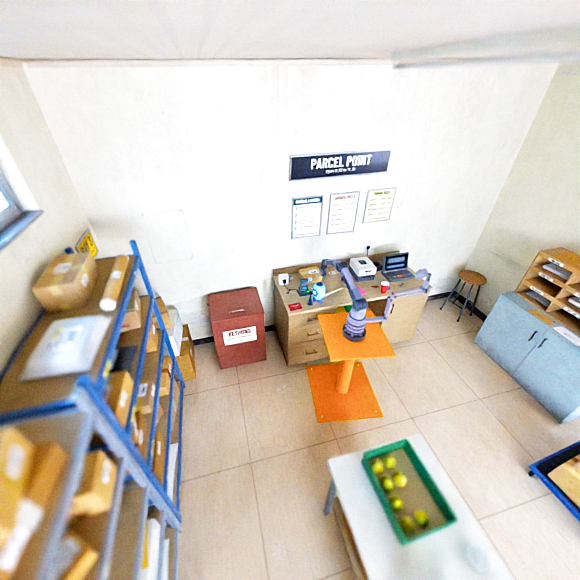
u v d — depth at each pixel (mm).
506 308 2990
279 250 3034
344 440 2580
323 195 2780
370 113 2458
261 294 3322
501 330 3083
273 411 2813
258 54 1677
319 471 2381
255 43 1132
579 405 2475
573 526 2070
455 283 4091
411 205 3119
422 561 1355
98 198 2318
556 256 2643
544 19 724
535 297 2920
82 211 2302
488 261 3595
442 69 2397
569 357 2495
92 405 1106
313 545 2005
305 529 2077
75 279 1529
